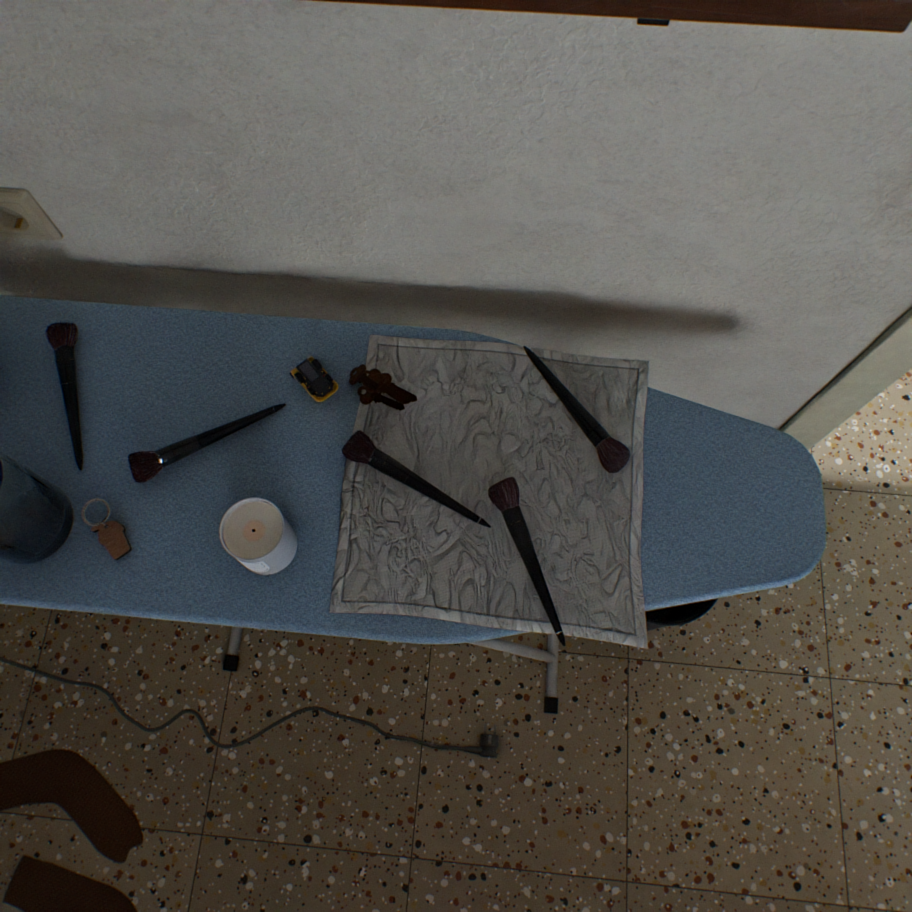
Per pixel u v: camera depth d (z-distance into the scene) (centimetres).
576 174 69.2
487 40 56.8
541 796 148.4
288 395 82.5
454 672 156.7
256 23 57.3
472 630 73.6
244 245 84.7
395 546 76.5
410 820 147.3
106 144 71.4
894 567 162.7
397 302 93.0
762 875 143.2
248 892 143.5
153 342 85.0
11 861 146.0
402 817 147.5
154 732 153.6
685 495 77.9
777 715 152.8
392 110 64.1
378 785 149.6
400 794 148.9
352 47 58.5
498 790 148.9
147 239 85.4
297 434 80.9
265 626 74.2
